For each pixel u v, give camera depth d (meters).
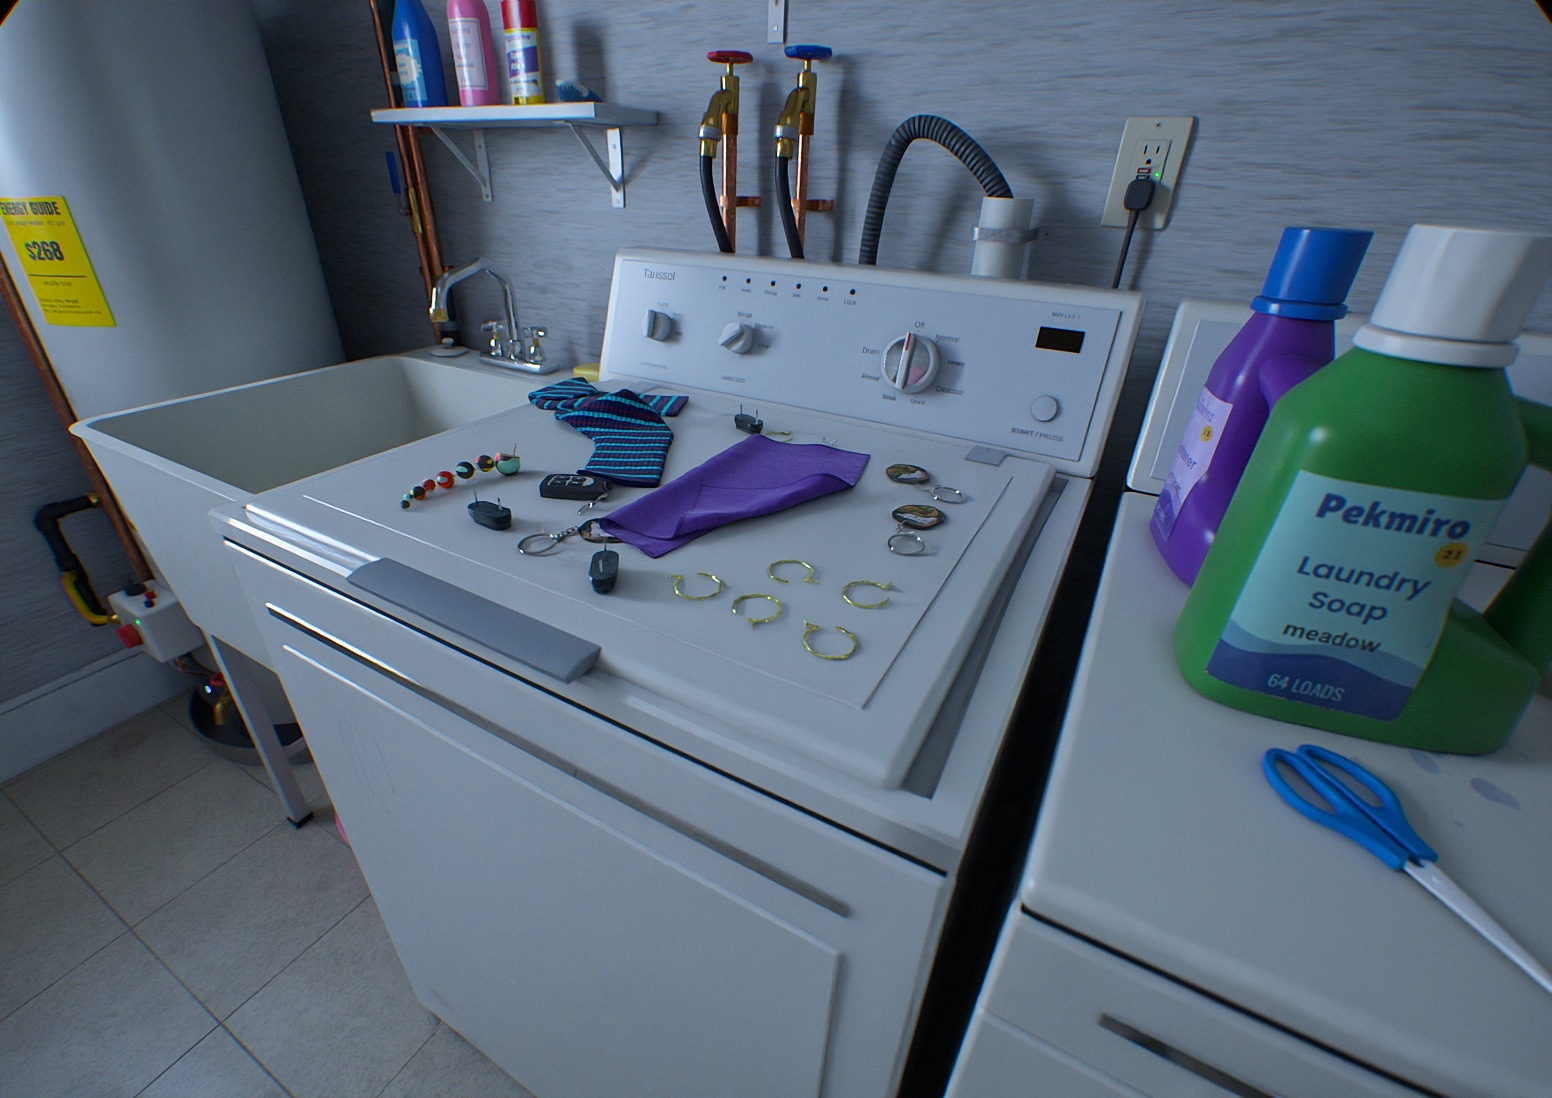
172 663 1.423
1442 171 0.677
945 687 0.409
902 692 0.396
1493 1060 0.243
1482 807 0.347
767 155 0.996
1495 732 0.370
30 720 1.473
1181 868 0.312
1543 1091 0.232
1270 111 0.719
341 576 0.522
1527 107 0.629
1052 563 0.559
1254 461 0.395
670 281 0.922
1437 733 0.374
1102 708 0.406
